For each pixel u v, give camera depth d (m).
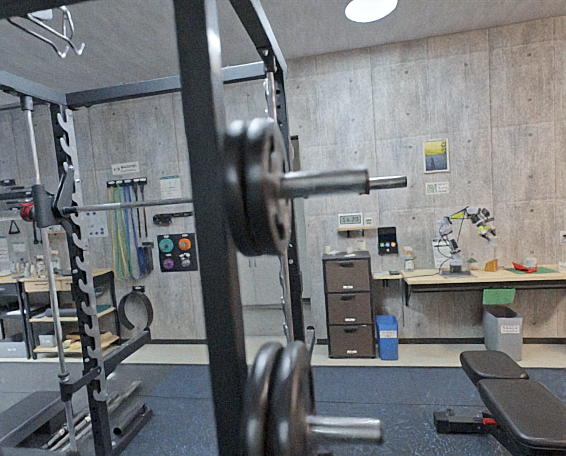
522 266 2.872
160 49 2.807
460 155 3.021
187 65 0.652
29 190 3.857
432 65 2.992
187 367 3.144
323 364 2.998
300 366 0.661
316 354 3.203
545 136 2.888
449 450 1.895
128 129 3.568
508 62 2.885
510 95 2.906
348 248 3.134
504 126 2.936
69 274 3.412
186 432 2.225
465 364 1.924
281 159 0.720
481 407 2.241
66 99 1.821
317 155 3.245
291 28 2.637
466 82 2.957
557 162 2.891
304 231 4.796
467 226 3.066
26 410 2.265
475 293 3.107
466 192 3.041
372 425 0.676
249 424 0.581
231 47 2.875
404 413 2.242
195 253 3.557
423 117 3.045
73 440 1.759
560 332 3.012
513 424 1.387
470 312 3.131
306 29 2.671
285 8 2.356
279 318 4.279
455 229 3.086
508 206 2.990
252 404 0.599
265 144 0.567
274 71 1.395
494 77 2.915
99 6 2.166
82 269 1.836
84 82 3.365
